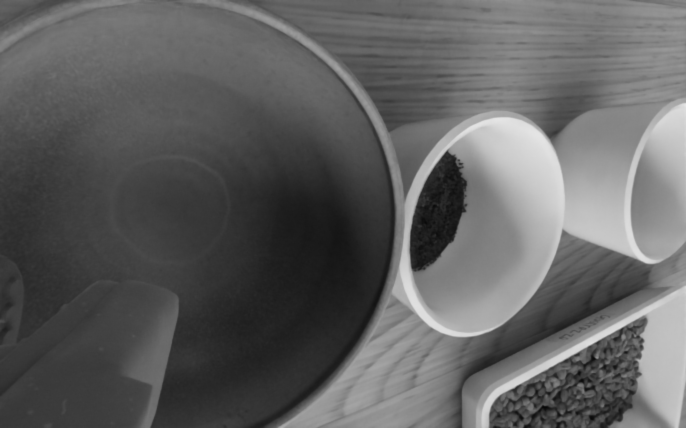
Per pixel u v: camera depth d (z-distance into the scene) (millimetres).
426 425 262
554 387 301
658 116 203
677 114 228
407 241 142
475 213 215
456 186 212
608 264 328
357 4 190
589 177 220
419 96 215
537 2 241
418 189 140
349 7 188
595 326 294
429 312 154
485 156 197
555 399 304
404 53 206
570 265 304
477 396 243
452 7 214
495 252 201
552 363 254
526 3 238
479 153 198
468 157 205
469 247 212
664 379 362
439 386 261
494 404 276
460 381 270
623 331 339
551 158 171
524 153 178
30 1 136
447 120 158
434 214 204
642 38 296
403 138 165
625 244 216
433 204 204
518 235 195
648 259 223
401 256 143
